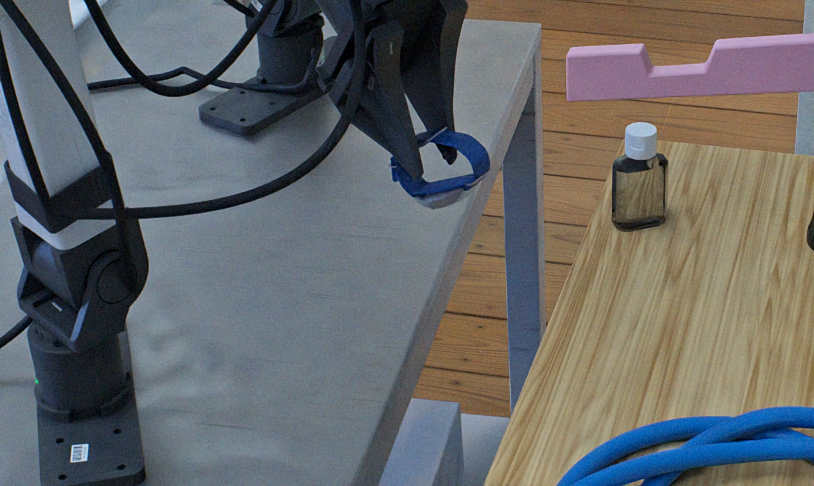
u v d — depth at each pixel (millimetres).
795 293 1208
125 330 1172
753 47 351
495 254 2654
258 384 1138
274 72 1509
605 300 1194
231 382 1139
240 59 1602
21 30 904
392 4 1072
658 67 361
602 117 3086
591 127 3050
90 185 1011
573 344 1145
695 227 1288
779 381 1112
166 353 1166
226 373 1148
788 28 3466
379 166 1419
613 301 1193
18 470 1041
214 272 1263
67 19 966
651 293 1204
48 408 1073
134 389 1120
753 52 352
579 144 2990
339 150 1442
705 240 1271
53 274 1037
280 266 1274
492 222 2742
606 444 1026
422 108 1151
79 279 1028
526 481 1013
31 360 1150
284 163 1419
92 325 1039
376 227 1330
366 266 1278
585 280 1217
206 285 1246
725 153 1395
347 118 1011
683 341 1151
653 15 3508
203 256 1283
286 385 1138
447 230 1329
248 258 1282
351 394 1132
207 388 1131
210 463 1059
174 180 1388
